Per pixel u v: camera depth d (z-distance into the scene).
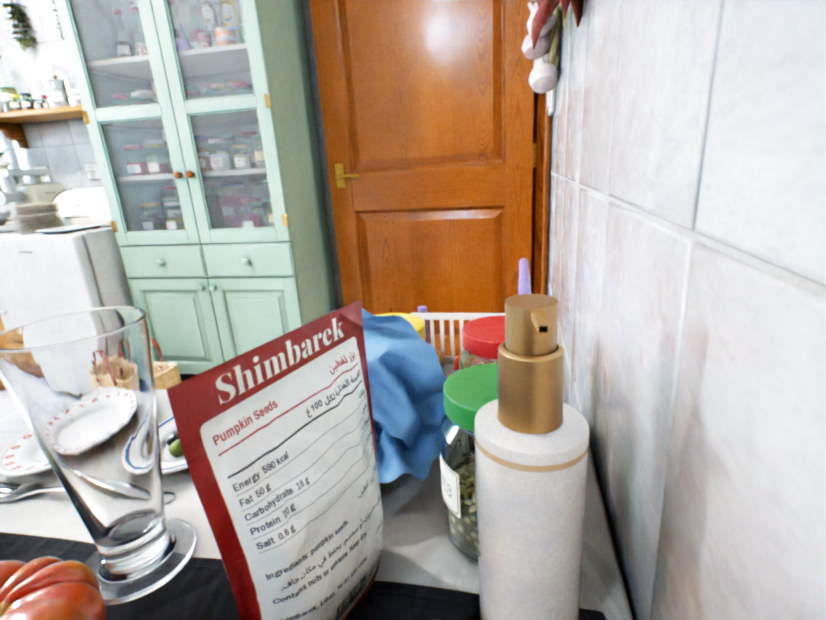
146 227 2.165
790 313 0.128
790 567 0.128
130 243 2.195
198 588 0.325
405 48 1.979
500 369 0.221
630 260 0.309
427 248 2.221
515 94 1.923
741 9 0.158
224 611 0.307
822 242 0.115
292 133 2.050
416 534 0.361
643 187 0.278
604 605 0.296
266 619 0.242
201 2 2.002
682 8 0.215
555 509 0.217
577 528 0.229
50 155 2.659
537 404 0.214
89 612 0.258
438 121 2.034
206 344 2.295
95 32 2.079
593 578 0.315
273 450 0.231
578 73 0.592
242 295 2.167
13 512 0.416
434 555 0.341
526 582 0.231
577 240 0.586
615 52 0.364
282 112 1.963
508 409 0.221
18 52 2.507
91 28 2.060
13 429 2.165
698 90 0.194
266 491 0.226
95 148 2.080
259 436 0.227
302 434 0.249
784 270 0.133
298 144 2.106
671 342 0.226
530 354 0.210
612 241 0.368
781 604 0.133
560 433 0.219
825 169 0.114
